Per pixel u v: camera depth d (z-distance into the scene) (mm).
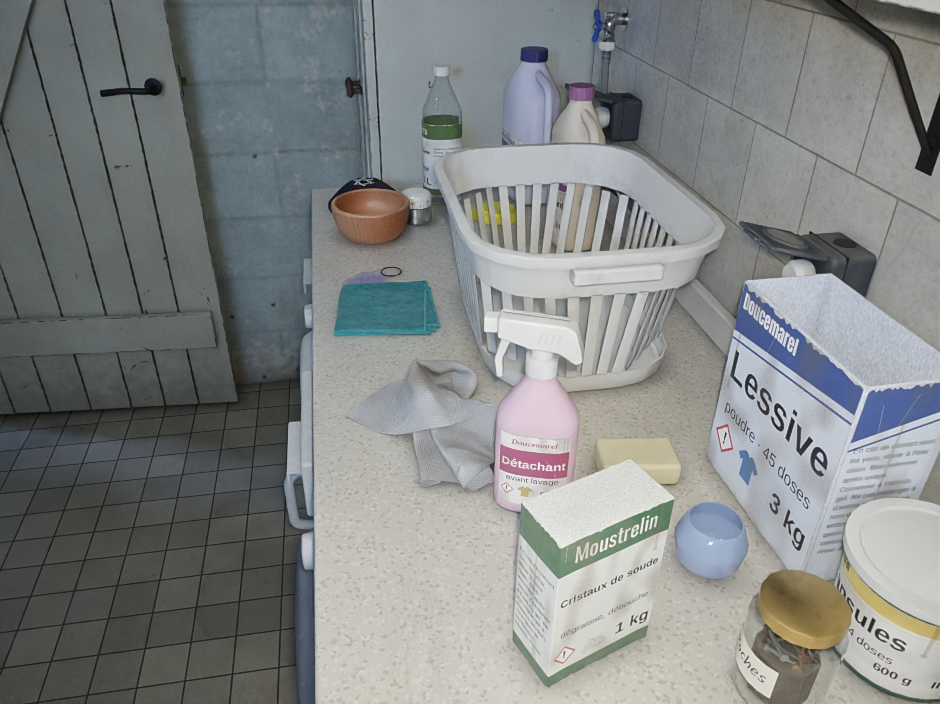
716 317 1114
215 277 2262
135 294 2259
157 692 1618
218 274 2387
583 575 585
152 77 1947
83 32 1876
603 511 583
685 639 685
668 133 1316
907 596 585
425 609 711
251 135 2181
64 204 2095
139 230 2157
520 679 649
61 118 1976
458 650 673
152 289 2256
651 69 1362
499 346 737
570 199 1259
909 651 604
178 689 1624
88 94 1959
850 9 653
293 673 1660
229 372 2436
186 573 1896
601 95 1414
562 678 647
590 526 570
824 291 806
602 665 662
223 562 1928
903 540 636
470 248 910
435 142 1525
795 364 708
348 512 819
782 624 572
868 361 751
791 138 965
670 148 1313
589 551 573
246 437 2361
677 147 1286
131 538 1995
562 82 1671
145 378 2415
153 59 1925
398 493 845
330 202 1583
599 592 608
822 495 686
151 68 1936
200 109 2119
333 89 2155
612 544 585
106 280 2226
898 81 777
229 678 1648
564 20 1603
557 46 1629
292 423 1171
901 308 800
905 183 779
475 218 1534
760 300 756
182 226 2164
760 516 794
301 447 1035
